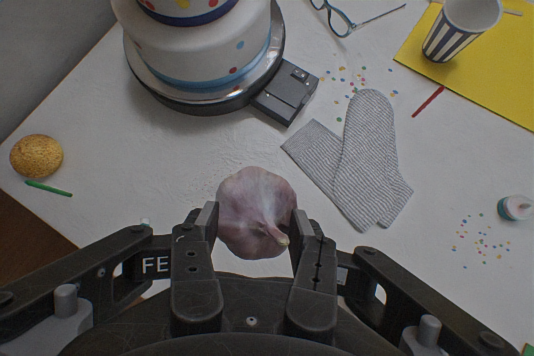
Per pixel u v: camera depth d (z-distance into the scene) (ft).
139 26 1.237
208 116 1.631
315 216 1.522
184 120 1.661
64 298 0.260
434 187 1.543
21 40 1.539
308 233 0.445
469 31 1.402
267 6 1.305
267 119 1.651
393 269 0.360
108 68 1.749
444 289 1.427
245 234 0.553
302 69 1.607
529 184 1.536
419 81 1.685
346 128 1.596
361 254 0.389
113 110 1.686
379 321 0.364
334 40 1.760
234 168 1.590
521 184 1.537
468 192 1.533
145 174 1.593
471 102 1.649
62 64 1.787
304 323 0.219
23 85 1.669
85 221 1.541
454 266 1.451
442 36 1.510
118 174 1.597
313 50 1.748
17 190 1.589
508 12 1.751
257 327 0.249
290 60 1.735
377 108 1.622
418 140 1.604
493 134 1.603
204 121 1.657
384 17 1.790
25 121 1.681
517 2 1.771
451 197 1.529
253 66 1.498
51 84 1.800
